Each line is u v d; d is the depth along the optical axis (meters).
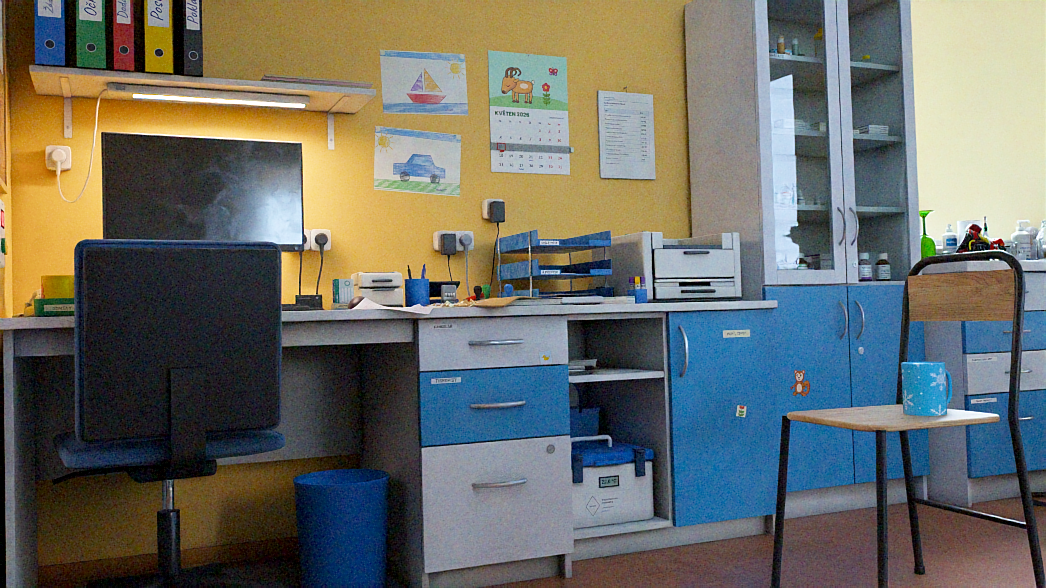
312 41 3.014
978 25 4.176
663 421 2.849
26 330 2.075
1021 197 4.236
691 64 3.503
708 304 2.864
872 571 2.540
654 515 2.904
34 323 2.024
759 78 3.153
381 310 2.327
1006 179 4.203
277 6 2.975
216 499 2.846
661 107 3.523
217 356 2.060
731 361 2.913
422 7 3.166
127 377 1.972
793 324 3.170
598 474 2.784
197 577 2.251
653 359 2.897
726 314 2.913
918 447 3.368
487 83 3.249
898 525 3.063
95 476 2.717
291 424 2.858
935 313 2.425
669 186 3.524
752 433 2.934
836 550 2.770
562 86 3.358
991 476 3.412
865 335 3.291
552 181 3.333
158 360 2.000
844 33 3.307
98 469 2.194
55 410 2.607
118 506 2.738
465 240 3.128
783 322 3.154
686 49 3.531
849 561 2.647
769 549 2.804
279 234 2.747
